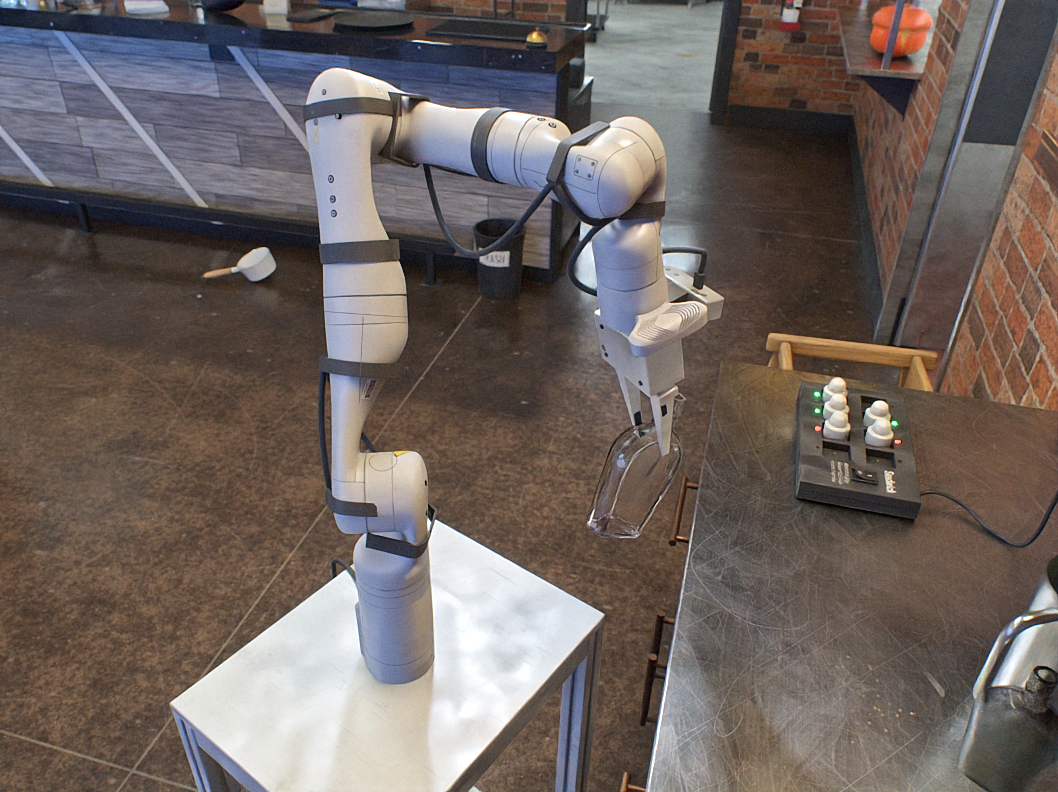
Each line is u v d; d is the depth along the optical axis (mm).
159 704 1999
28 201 4551
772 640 1029
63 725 1947
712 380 3266
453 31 3398
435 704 1072
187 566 2377
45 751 1891
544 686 1108
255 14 3681
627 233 828
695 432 2974
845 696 963
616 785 1853
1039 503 1257
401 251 4081
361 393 929
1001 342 1943
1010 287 1946
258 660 1123
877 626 1051
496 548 2465
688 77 7526
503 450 2862
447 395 3137
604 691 2058
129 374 3210
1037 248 1813
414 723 1048
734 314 3731
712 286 3964
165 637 2166
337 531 2510
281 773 989
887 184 3968
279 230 3980
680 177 5255
